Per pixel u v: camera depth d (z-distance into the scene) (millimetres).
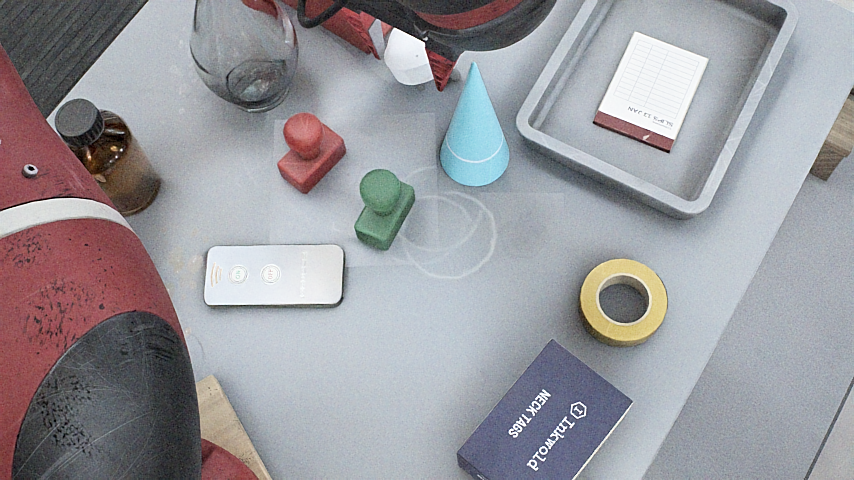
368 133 841
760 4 849
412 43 816
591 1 844
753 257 786
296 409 751
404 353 765
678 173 812
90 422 369
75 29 1930
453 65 754
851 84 845
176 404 397
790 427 1584
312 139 763
